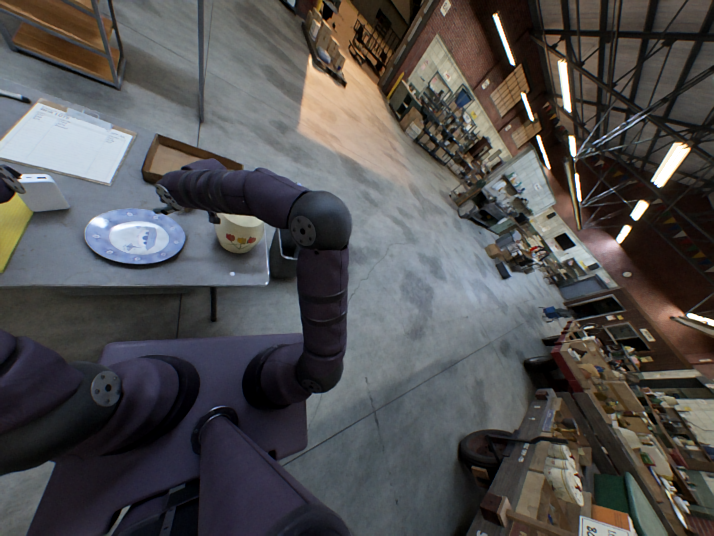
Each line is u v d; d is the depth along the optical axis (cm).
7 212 49.9
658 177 514.9
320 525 7.3
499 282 569.7
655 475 261.6
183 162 84.6
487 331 362.7
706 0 495.1
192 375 42.9
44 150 59.6
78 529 30.1
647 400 647.9
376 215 317.6
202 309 124.0
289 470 113.0
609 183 1288.3
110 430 27.8
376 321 208.3
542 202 877.4
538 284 986.5
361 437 144.8
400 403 178.5
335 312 33.1
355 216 279.3
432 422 189.9
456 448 192.5
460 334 299.5
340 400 148.2
